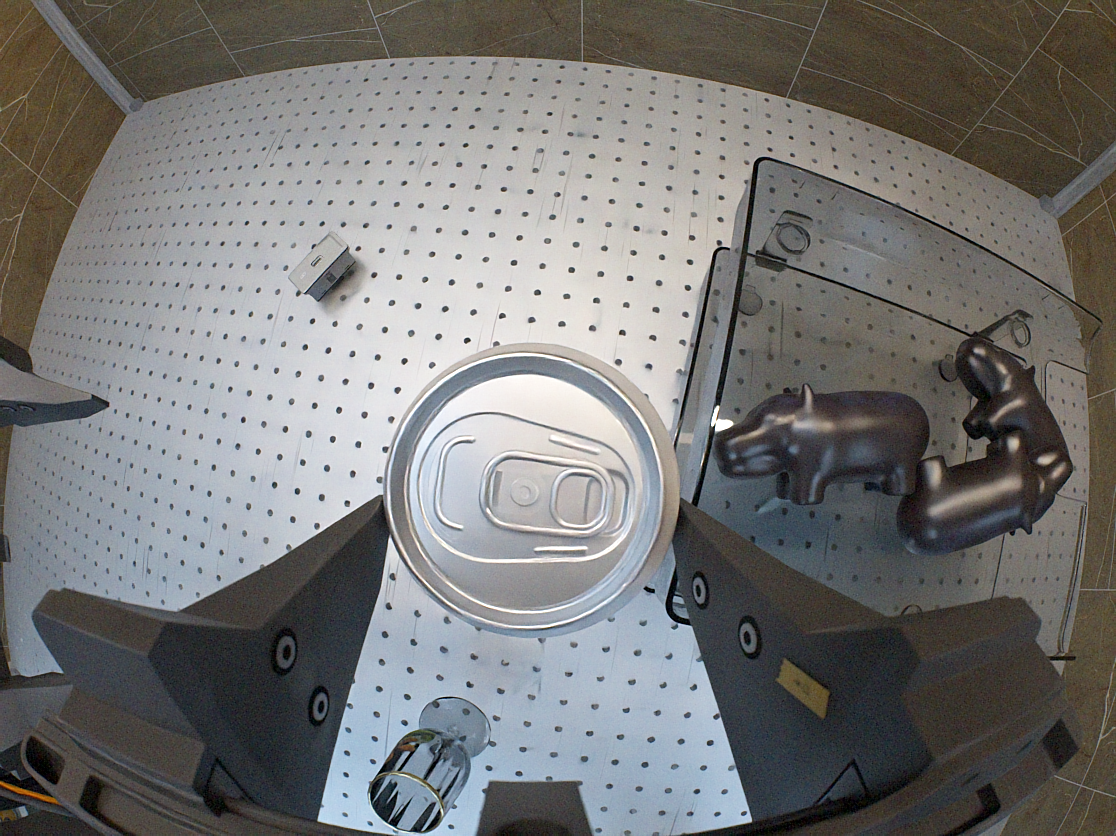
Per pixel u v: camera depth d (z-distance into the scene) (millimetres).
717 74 498
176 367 456
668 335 449
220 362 455
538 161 488
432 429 106
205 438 439
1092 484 398
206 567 414
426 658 398
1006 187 487
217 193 499
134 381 454
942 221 472
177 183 508
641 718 384
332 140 505
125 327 469
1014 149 428
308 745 74
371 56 526
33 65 296
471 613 97
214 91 542
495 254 468
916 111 451
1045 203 467
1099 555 358
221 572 413
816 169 484
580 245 468
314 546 92
